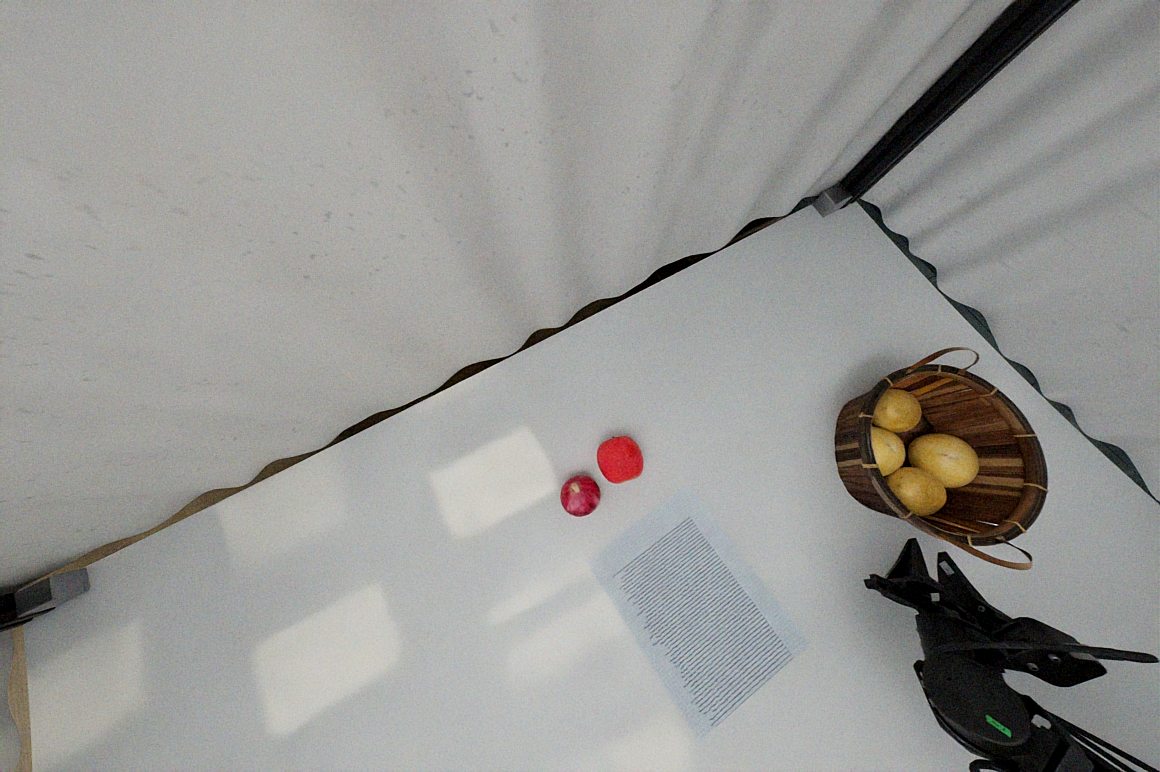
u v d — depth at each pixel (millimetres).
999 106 565
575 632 577
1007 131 561
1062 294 602
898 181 702
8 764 551
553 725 550
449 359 620
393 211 295
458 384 676
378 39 203
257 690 567
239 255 273
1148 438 596
